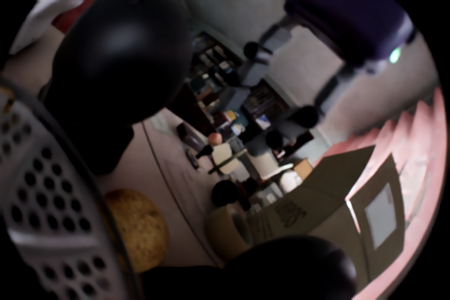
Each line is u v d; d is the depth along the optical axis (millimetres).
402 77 361
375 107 927
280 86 2863
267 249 61
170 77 66
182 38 58
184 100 2862
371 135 952
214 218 210
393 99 601
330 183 226
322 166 329
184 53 64
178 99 2909
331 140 2264
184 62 69
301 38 1425
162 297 50
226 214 204
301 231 165
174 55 58
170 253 112
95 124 60
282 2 1129
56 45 64
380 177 121
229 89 100
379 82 706
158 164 213
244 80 88
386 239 81
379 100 819
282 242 63
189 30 64
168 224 143
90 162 78
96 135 67
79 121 52
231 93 100
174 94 84
